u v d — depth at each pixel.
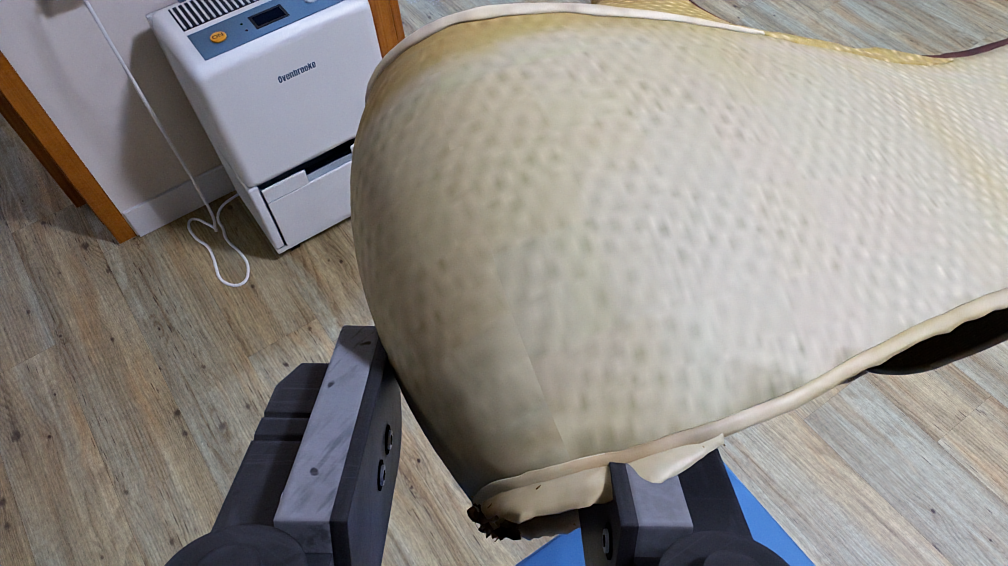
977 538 1.202
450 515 1.265
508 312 0.078
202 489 1.313
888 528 1.218
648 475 0.073
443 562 1.222
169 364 1.461
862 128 0.102
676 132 0.087
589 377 0.076
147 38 1.374
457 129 0.087
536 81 0.089
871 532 1.215
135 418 1.398
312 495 0.070
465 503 1.276
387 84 0.100
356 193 0.096
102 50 1.341
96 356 1.480
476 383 0.079
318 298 1.534
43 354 1.489
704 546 0.065
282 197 1.449
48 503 1.312
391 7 1.628
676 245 0.081
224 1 1.273
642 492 0.071
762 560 0.063
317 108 1.357
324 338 1.478
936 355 0.139
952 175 0.104
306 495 0.070
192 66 1.186
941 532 1.210
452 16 0.100
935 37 1.900
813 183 0.091
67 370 1.465
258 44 1.212
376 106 0.099
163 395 1.423
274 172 1.398
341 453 0.075
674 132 0.087
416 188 0.086
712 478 0.079
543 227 0.080
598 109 0.087
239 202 1.695
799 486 1.264
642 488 0.072
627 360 0.077
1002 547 1.192
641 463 0.075
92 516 1.295
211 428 1.379
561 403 0.076
